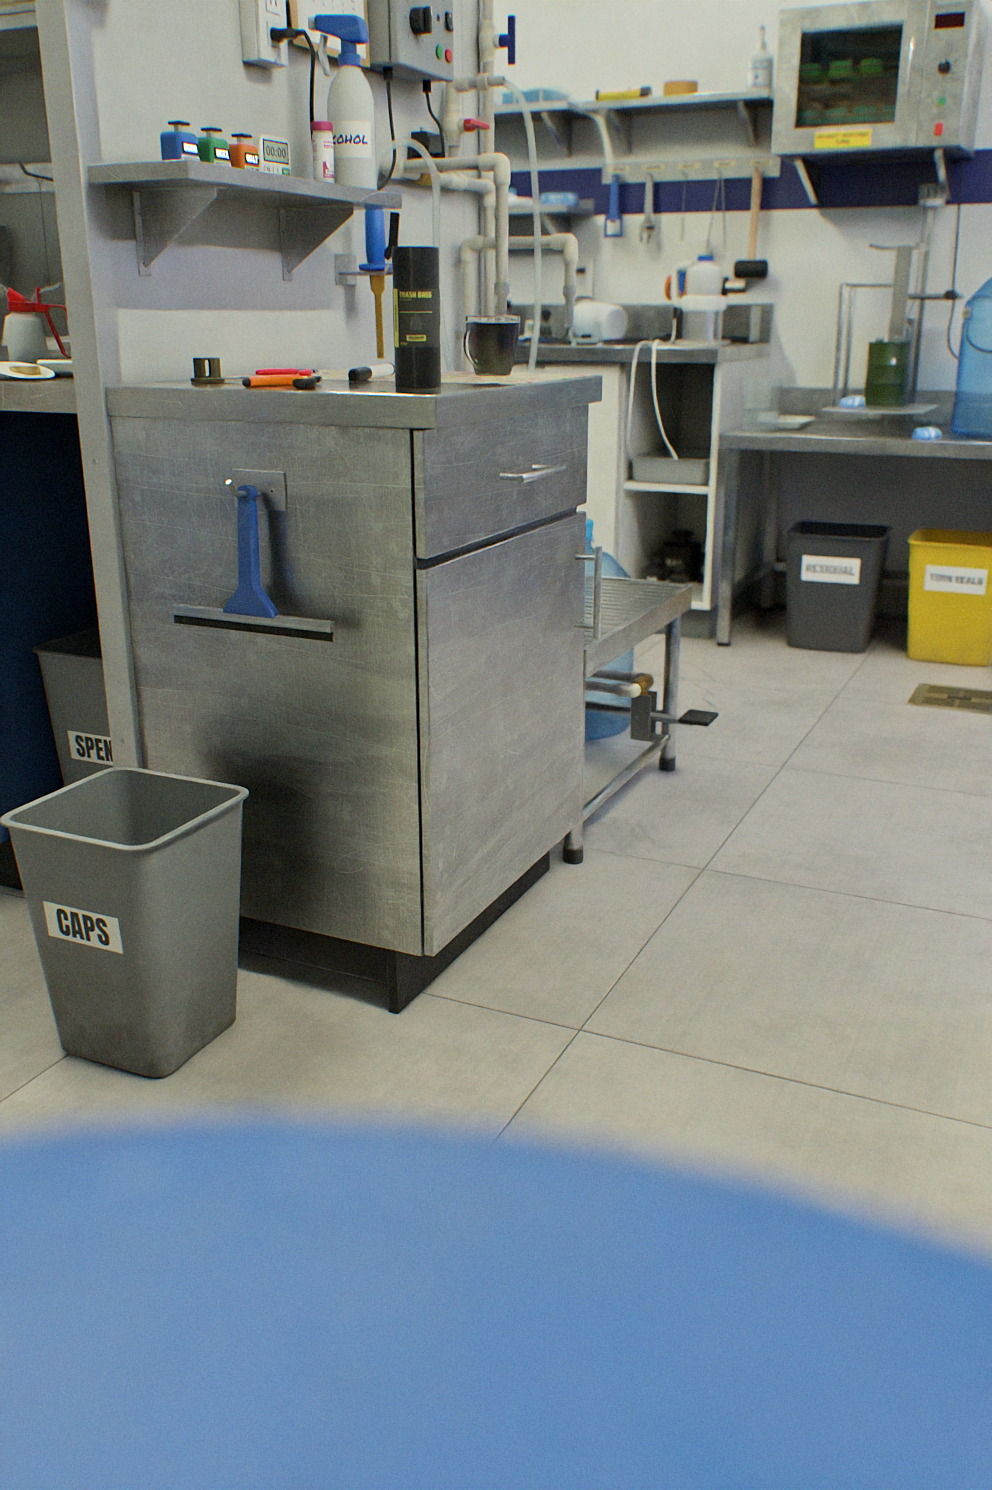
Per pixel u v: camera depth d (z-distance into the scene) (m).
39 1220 0.198
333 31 1.926
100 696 2.081
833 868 2.305
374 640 1.660
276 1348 0.169
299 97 2.025
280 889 1.850
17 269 2.484
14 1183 0.210
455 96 2.397
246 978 1.925
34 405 1.797
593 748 2.940
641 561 4.115
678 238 4.112
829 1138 1.551
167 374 1.832
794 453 4.153
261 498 1.665
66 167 1.635
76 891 1.600
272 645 1.731
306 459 1.625
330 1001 1.860
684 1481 0.150
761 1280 0.187
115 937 1.599
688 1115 1.596
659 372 4.027
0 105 2.392
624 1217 0.202
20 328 2.074
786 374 4.093
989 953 1.999
